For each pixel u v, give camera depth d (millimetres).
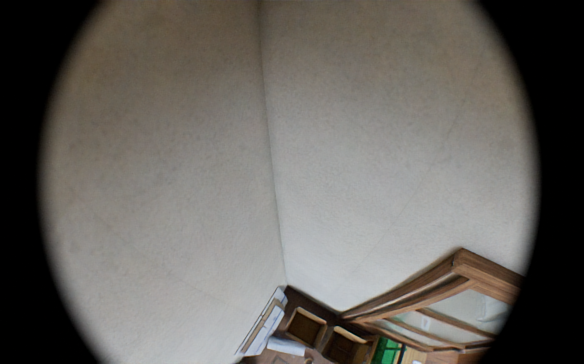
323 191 569
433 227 389
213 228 453
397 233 485
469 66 169
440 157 289
